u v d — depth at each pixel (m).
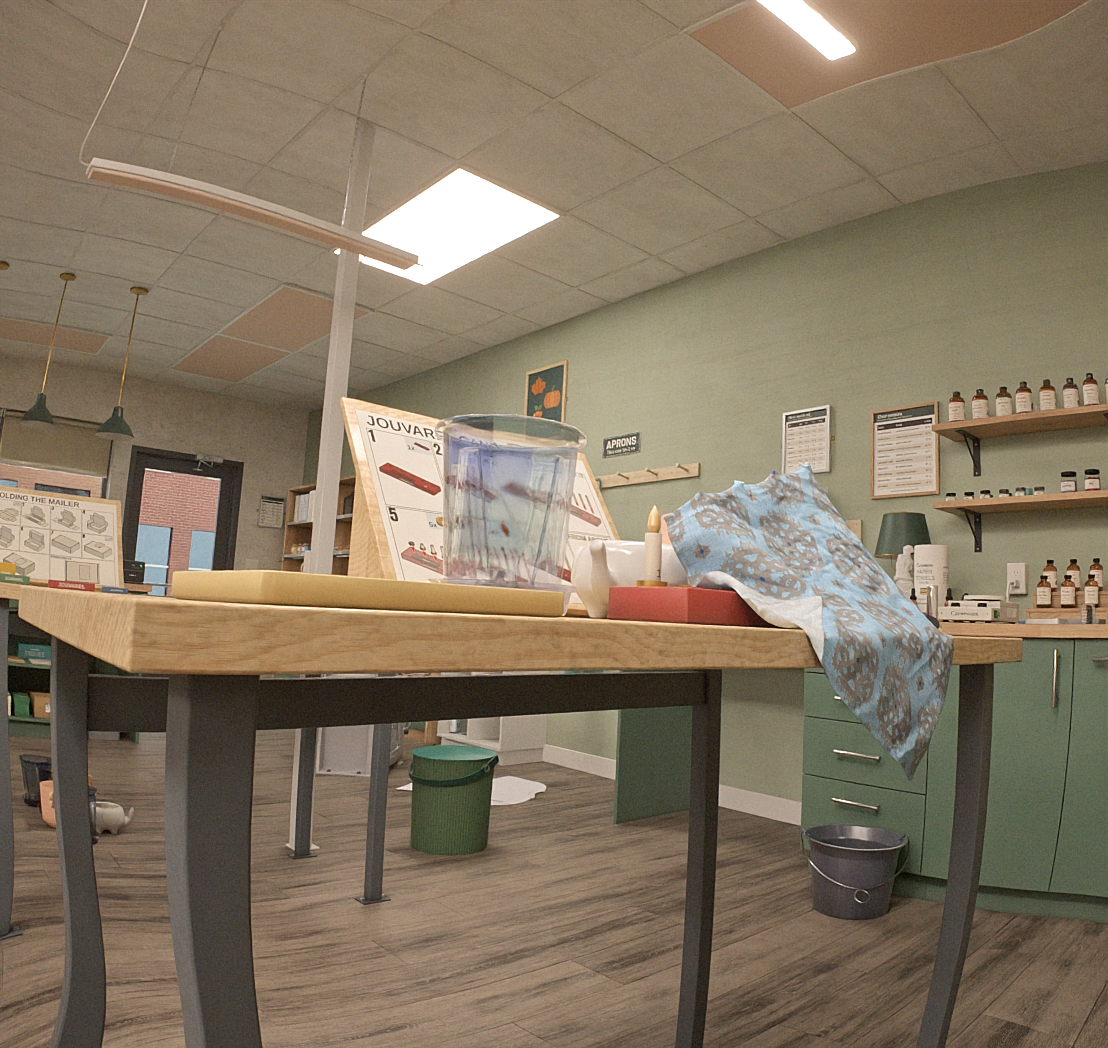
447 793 2.826
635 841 3.116
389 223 3.877
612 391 4.682
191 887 0.401
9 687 4.307
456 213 3.754
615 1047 1.508
